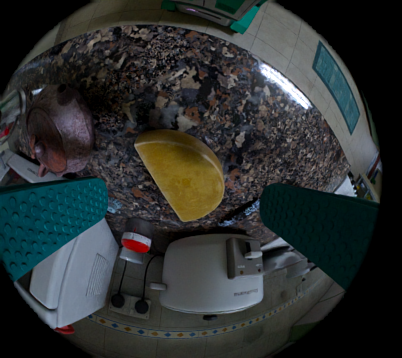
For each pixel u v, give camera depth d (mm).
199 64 79
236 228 257
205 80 89
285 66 496
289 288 418
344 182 131
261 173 151
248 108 101
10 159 111
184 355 147
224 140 128
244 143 127
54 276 68
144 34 58
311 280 438
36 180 133
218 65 78
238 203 196
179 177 128
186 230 274
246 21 270
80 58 63
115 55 70
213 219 234
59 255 90
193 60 77
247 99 95
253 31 370
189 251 229
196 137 129
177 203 157
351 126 487
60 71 65
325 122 82
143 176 172
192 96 101
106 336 145
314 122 89
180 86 95
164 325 263
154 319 276
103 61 73
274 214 54
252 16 222
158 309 313
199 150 109
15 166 115
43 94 51
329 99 487
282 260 300
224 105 103
